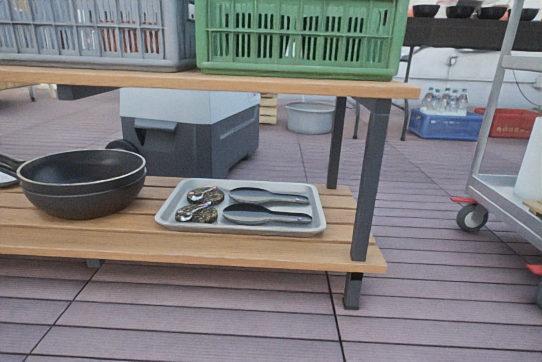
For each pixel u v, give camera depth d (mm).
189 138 1360
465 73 3904
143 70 711
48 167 999
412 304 832
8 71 634
